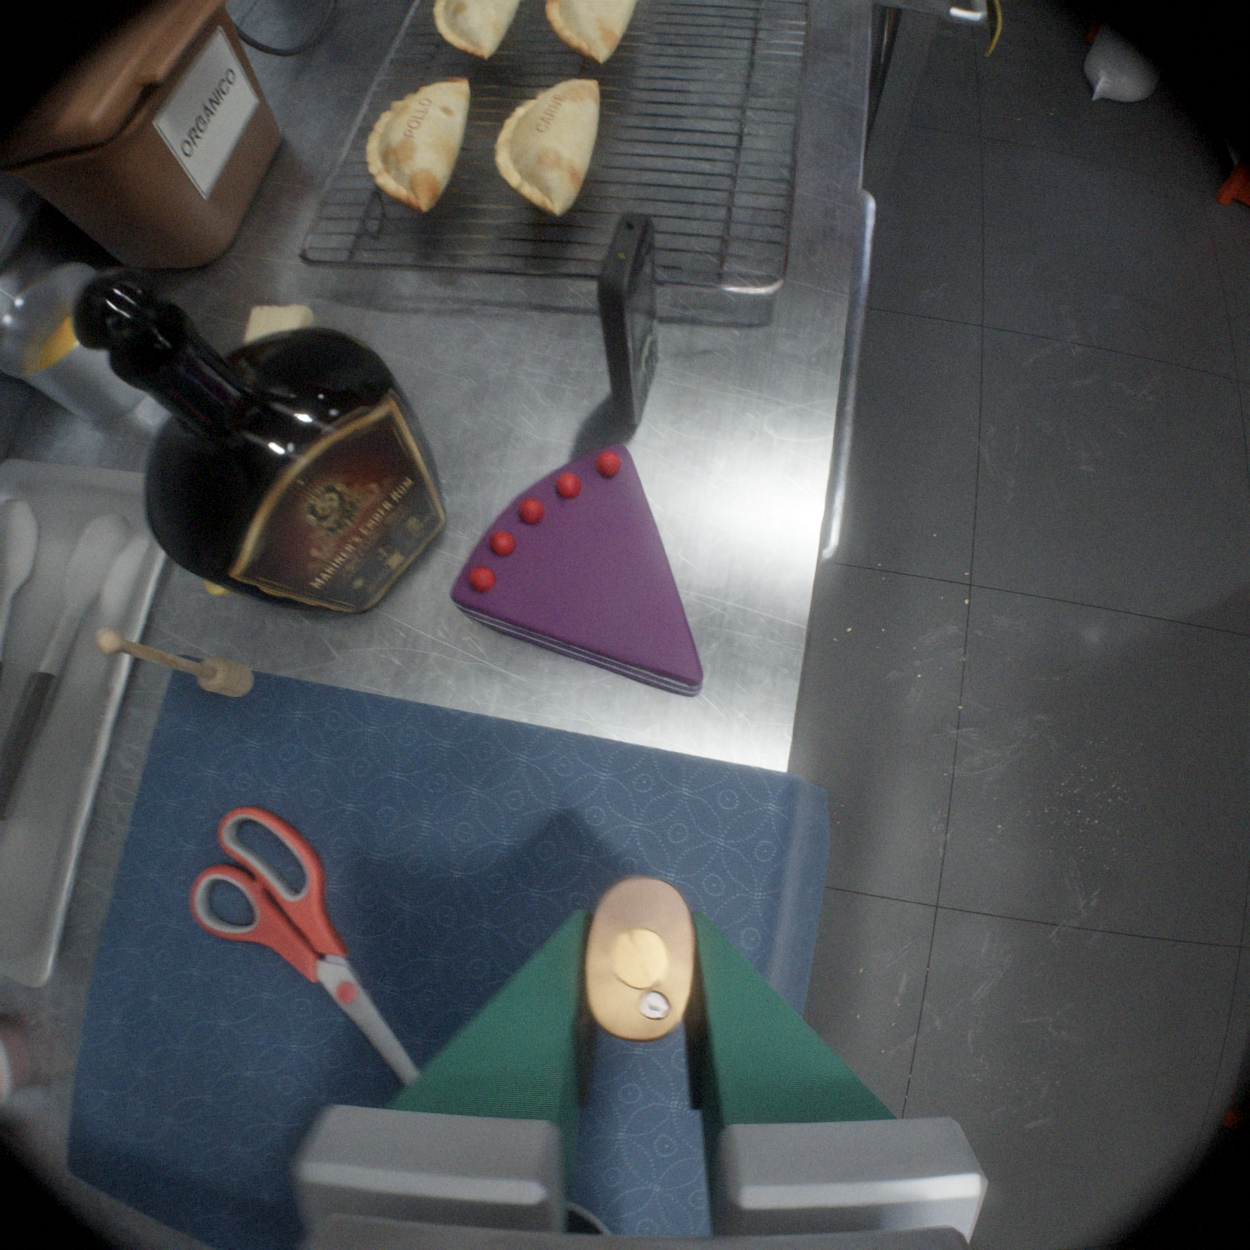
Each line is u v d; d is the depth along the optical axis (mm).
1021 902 1144
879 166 728
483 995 348
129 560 423
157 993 361
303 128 504
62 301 429
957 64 1585
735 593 387
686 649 330
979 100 1550
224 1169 337
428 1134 75
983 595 1271
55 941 354
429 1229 61
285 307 461
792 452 403
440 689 389
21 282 433
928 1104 1083
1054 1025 1091
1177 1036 1061
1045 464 1318
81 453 450
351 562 347
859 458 1354
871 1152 72
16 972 351
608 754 371
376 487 325
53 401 464
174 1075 350
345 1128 75
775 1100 86
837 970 1148
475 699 386
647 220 303
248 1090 346
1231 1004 1060
